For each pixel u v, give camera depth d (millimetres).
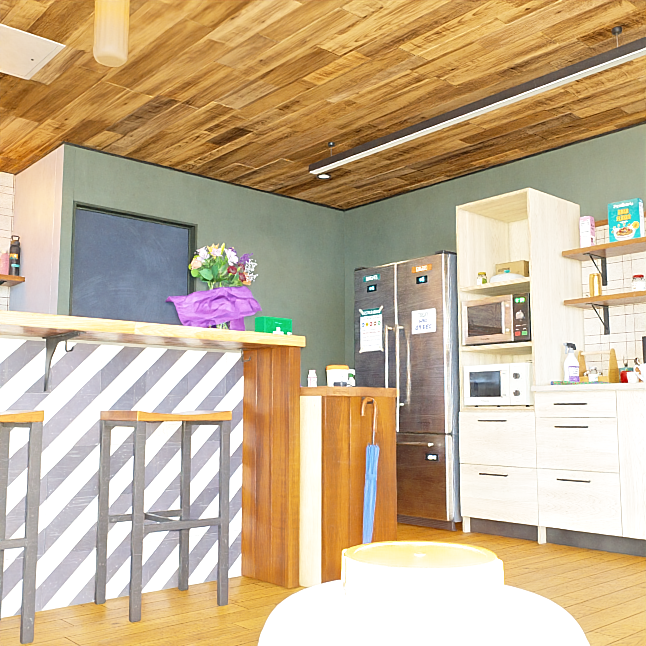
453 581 787
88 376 3037
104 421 3010
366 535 3227
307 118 4566
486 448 4590
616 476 3958
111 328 2729
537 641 736
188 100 4307
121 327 2756
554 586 3232
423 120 4602
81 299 5033
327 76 4000
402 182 5848
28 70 3918
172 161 5358
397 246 6121
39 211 5203
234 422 3488
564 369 4531
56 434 2930
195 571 3284
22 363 2867
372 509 3250
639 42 3384
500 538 4463
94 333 2780
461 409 4781
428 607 787
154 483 3190
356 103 4345
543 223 4599
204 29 3506
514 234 5258
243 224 5890
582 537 4149
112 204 5160
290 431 3264
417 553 871
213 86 4122
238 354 3538
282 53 3738
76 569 2936
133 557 2700
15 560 2786
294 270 6198
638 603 2945
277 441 3314
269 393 3384
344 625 769
